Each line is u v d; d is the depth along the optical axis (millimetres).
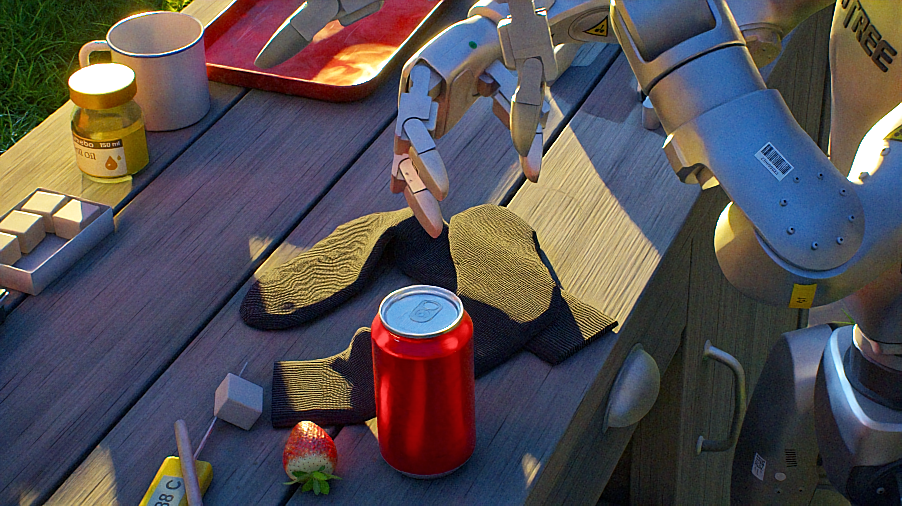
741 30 1297
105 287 1313
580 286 1298
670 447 1662
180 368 1226
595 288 1295
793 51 1657
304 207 1402
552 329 1239
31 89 3239
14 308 1302
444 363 1058
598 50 1619
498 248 1315
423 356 1052
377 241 1306
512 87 1216
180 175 1449
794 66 1836
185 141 1497
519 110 919
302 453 1098
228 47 1636
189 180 1442
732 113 862
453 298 1084
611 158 1453
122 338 1258
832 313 2585
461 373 1073
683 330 1577
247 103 1551
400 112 1166
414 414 1078
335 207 1400
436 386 1066
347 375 1194
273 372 1204
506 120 1219
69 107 1554
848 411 1231
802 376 1369
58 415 1185
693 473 1784
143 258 1345
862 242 869
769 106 869
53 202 1373
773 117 867
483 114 1523
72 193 1429
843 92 1100
